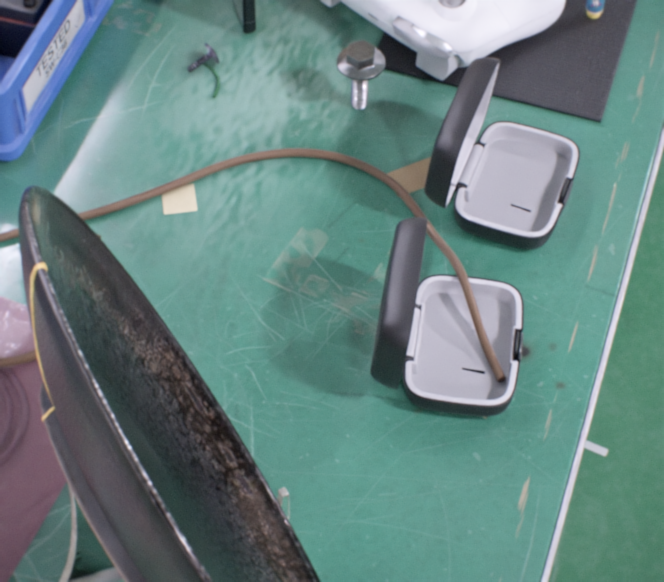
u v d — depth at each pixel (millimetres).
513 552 761
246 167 908
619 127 932
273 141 921
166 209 888
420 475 787
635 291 1859
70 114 932
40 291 527
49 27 896
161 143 919
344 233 880
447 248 855
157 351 730
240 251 871
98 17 966
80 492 564
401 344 759
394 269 775
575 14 986
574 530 1665
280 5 991
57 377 529
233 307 848
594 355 832
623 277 864
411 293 764
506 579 753
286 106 938
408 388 797
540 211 881
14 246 871
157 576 524
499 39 933
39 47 889
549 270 866
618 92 949
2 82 864
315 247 874
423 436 800
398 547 762
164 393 723
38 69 904
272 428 802
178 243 874
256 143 920
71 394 517
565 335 840
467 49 924
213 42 970
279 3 992
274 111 935
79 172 904
